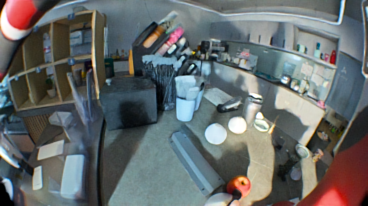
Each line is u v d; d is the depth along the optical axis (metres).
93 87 0.751
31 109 0.309
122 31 2.574
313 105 1.097
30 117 0.320
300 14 1.282
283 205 0.155
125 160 0.315
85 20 0.506
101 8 1.959
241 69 2.419
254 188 0.251
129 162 0.312
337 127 1.584
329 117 1.967
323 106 0.970
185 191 0.254
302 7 1.194
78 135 0.350
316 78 1.405
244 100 2.456
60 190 0.120
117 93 0.379
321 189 0.054
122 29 2.548
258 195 0.225
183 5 2.975
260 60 2.708
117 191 0.211
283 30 1.639
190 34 3.545
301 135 1.277
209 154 0.388
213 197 0.201
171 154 0.375
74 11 0.357
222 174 0.311
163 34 0.740
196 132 0.496
